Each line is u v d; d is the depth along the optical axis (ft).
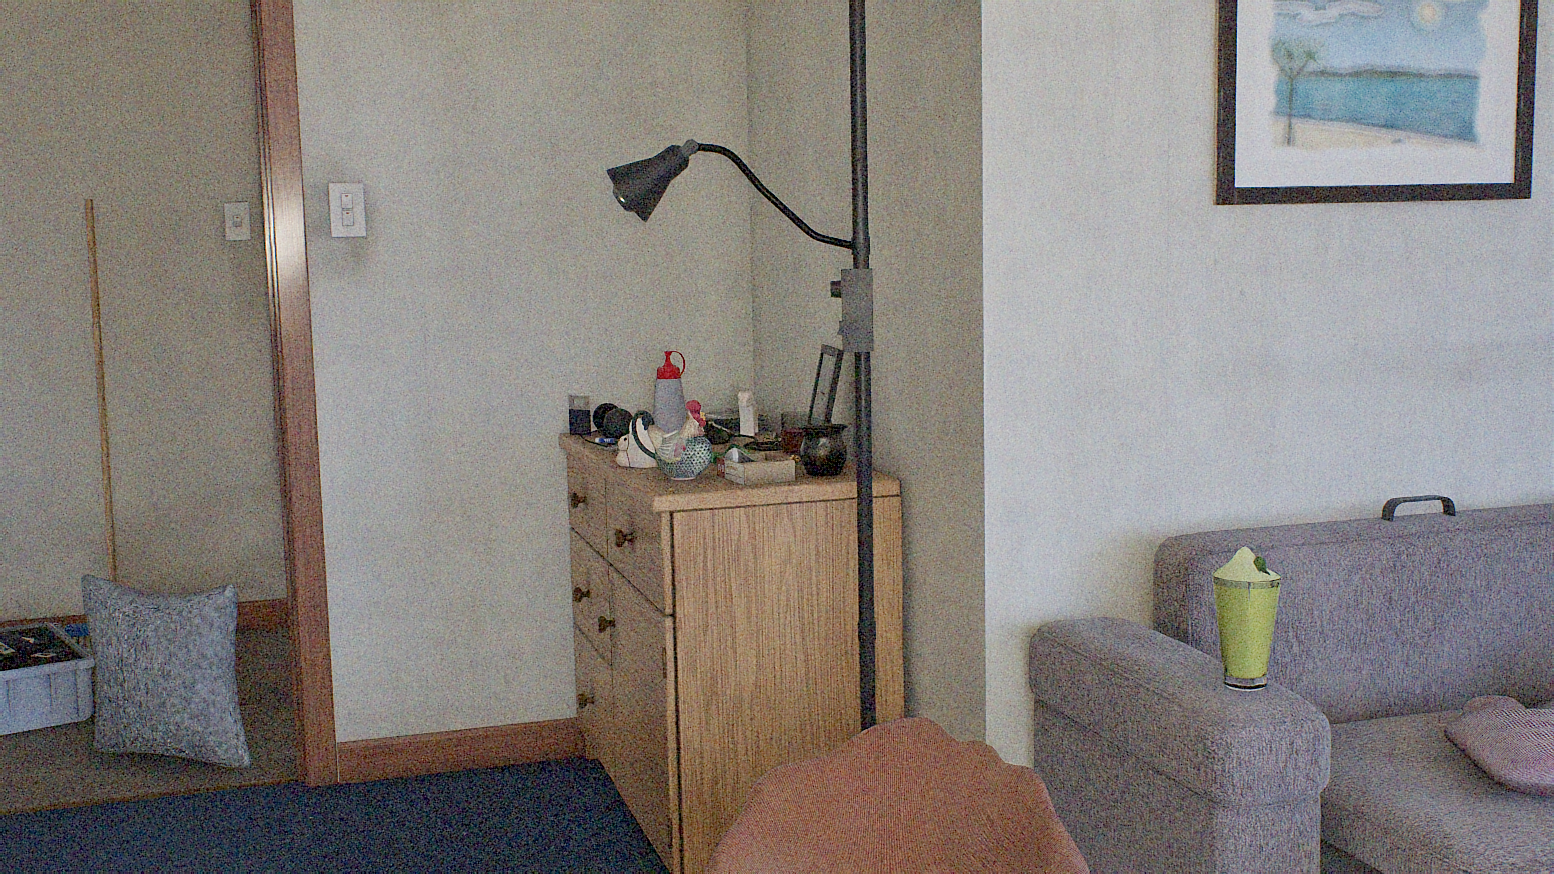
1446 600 8.594
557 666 12.389
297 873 10.299
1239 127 8.690
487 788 11.805
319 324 11.605
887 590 9.577
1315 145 8.834
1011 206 8.401
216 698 12.281
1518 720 7.319
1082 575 8.767
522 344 12.030
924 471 9.331
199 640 12.184
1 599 16.108
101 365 15.890
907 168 9.307
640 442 9.764
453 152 11.730
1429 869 6.525
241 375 16.505
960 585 8.927
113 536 15.941
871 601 8.495
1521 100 9.128
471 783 11.921
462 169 11.761
